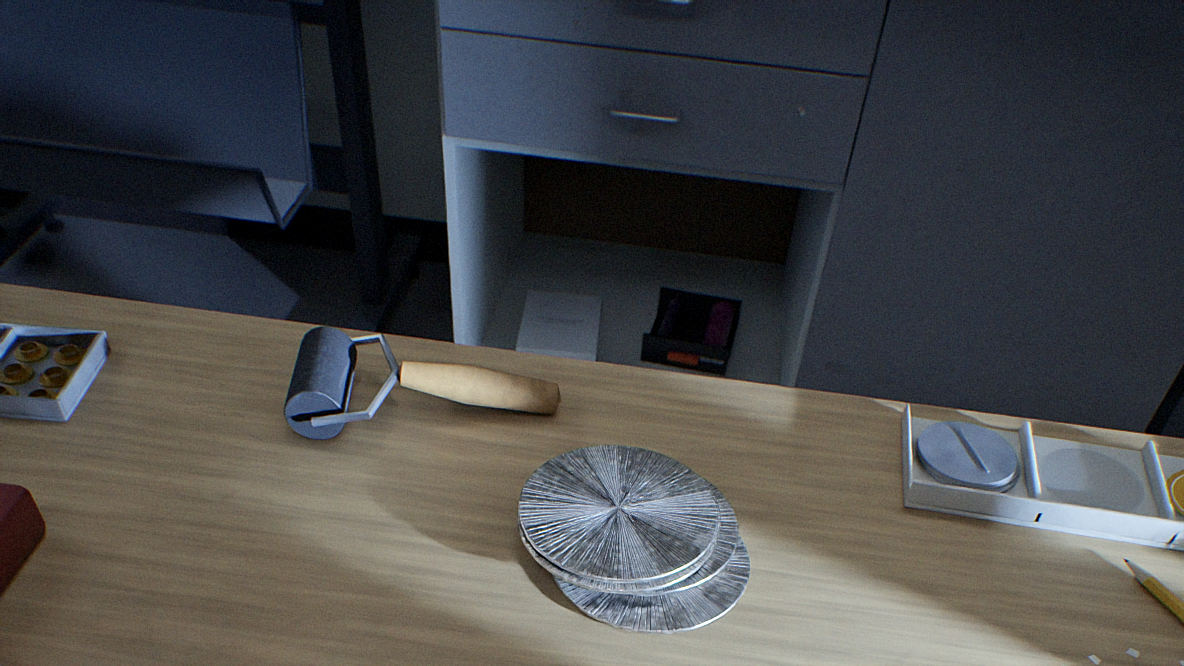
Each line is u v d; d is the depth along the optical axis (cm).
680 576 48.8
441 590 49.1
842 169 150.6
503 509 53.0
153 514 51.3
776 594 50.2
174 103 181.4
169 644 46.0
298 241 240.3
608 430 57.8
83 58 179.1
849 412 60.1
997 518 54.4
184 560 49.4
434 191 226.7
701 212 220.6
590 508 51.1
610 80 145.8
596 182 218.9
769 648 47.9
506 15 141.3
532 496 51.5
